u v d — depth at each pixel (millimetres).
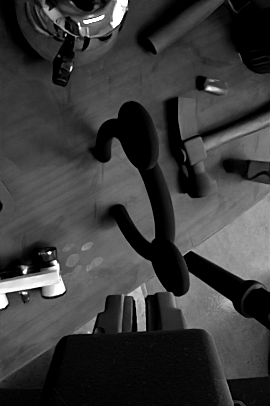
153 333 68
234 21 441
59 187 392
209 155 461
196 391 53
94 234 418
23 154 370
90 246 418
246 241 1326
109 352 63
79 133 390
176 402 52
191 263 769
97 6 280
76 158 393
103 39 302
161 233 293
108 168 410
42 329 413
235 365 1425
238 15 442
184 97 432
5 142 361
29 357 412
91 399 53
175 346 64
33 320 406
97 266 426
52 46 303
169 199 283
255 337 1441
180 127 414
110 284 437
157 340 66
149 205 439
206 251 1260
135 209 433
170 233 294
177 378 56
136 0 388
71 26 279
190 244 474
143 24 396
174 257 284
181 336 66
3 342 397
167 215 284
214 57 439
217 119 457
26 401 79
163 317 118
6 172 367
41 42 304
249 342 1432
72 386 56
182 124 415
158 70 413
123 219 403
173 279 287
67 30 280
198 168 425
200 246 1245
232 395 77
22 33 318
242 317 1389
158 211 283
